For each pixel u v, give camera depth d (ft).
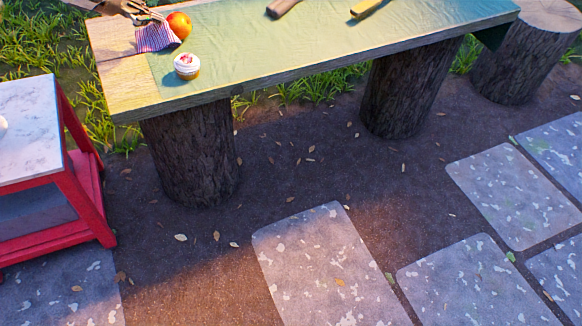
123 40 3.662
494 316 4.408
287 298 4.384
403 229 5.003
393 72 5.031
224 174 4.710
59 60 6.539
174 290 4.368
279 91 6.374
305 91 6.455
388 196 5.293
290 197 5.182
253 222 4.934
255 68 3.532
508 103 6.487
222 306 4.294
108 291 4.318
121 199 5.022
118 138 5.627
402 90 5.173
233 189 5.146
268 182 5.313
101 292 4.308
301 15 4.078
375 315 4.332
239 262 4.607
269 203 5.115
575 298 4.595
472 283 4.623
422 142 5.919
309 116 6.107
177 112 3.633
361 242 4.852
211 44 3.700
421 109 5.522
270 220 4.965
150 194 5.091
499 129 6.179
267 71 3.521
